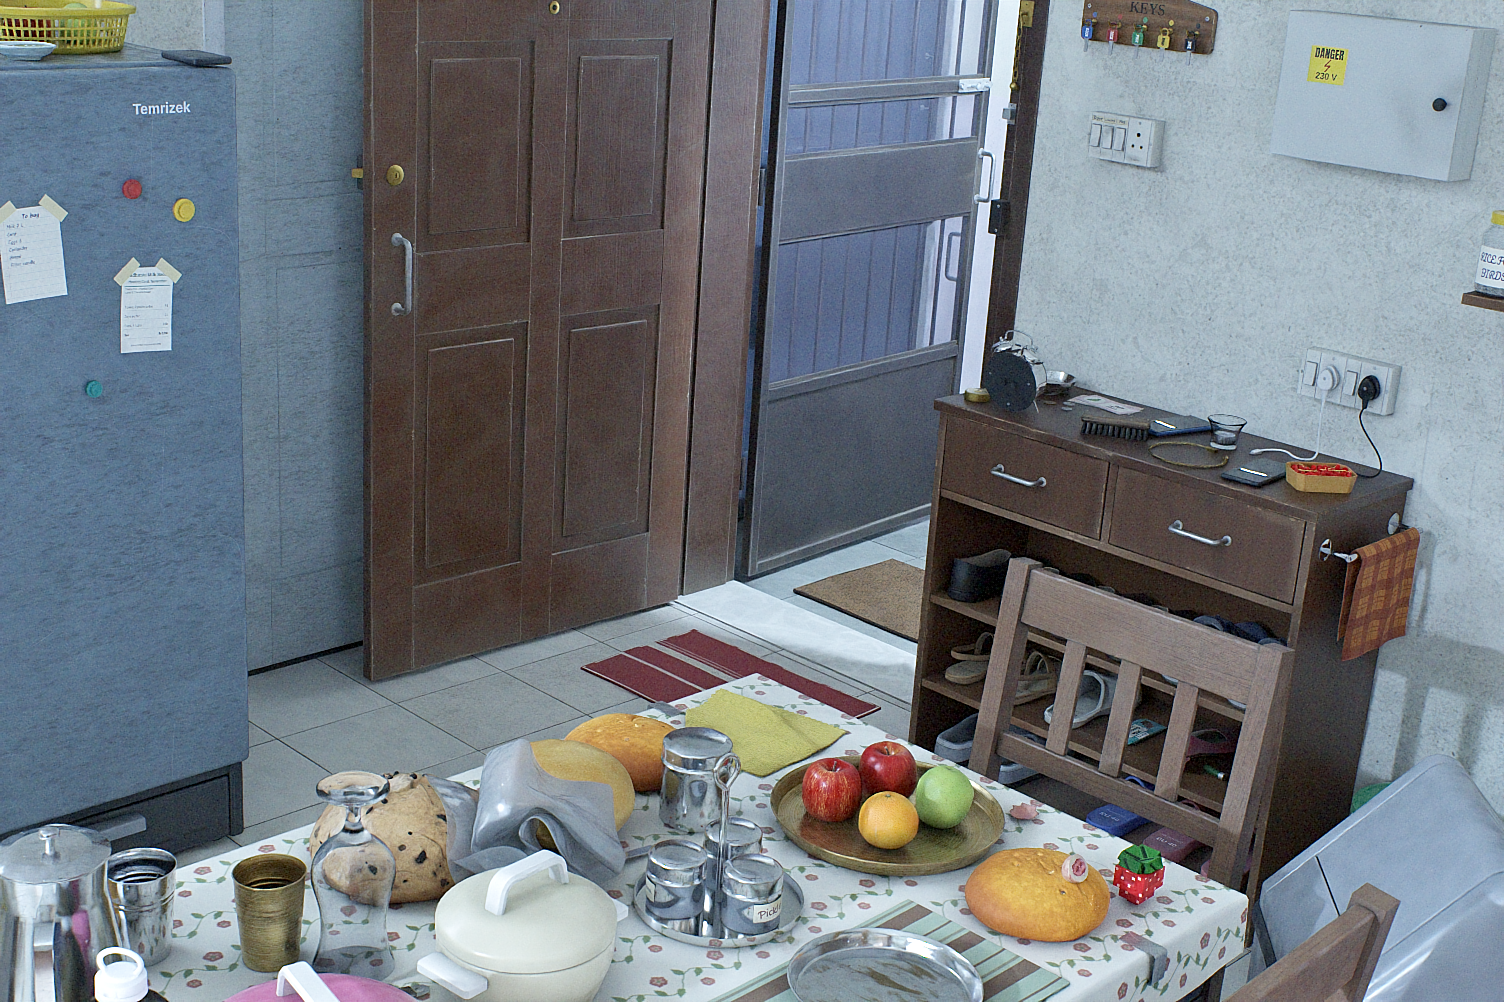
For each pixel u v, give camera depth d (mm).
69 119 2978
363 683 4341
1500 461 3319
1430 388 3385
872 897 2056
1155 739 3718
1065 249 3885
